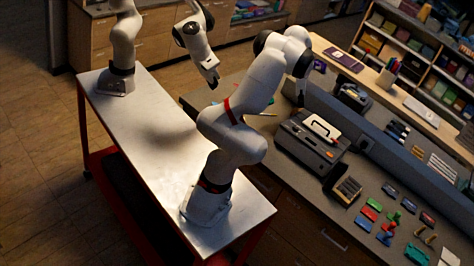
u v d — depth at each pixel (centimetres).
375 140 159.4
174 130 146.3
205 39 118.5
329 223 129.2
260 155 98.7
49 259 159.2
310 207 132.4
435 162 179.9
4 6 345.9
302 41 107.2
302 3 478.2
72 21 243.1
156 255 163.3
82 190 200.7
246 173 152.4
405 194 152.0
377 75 159.1
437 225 141.5
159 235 162.1
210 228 114.7
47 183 194.7
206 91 167.1
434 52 284.6
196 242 108.8
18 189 183.0
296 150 145.5
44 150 212.7
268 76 95.1
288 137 145.4
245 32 405.9
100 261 170.2
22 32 312.4
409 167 152.2
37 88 255.9
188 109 157.7
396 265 117.6
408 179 155.0
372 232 127.7
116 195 182.6
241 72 191.1
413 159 156.5
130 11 132.2
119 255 177.2
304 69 101.0
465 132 132.3
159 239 160.4
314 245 142.9
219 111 99.8
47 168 202.9
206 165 111.3
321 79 215.0
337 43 537.9
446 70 282.2
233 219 120.4
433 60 277.0
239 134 98.4
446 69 282.3
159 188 120.9
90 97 145.9
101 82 147.5
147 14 262.4
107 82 148.0
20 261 150.9
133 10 132.6
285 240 154.4
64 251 166.3
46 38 254.6
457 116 282.3
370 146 161.6
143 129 141.1
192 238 109.5
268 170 139.4
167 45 308.8
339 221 127.5
